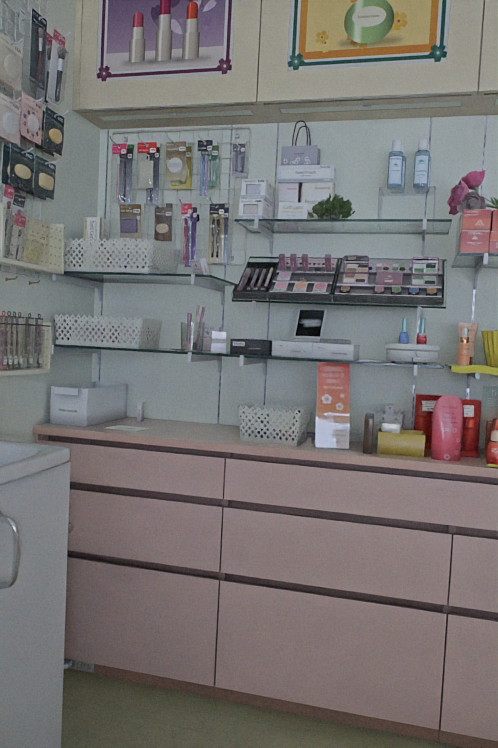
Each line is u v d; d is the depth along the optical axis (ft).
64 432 6.270
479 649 5.414
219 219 6.626
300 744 5.483
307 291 6.096
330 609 5.723
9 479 3.767
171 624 6.119
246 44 6.220
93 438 6.193
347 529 5.656
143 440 6.062
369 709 5.671
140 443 6.071
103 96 6.620
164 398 7.259
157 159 6.981
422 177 6.023
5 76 5.375
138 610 6.200
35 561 4.156
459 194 5.777
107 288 7.382
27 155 5.723
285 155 6.594
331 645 5.734
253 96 6.224
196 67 6.375
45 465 4.130
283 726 5.726
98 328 6.437
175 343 7.199
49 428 6.310
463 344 5.722
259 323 6.945
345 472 5.640
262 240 6.900
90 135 7.117
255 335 6.961
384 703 5.635
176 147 6.756
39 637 4.258
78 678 6.350
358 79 5.967
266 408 6.433
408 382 6.574
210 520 5.976
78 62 6.678
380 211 6.576
